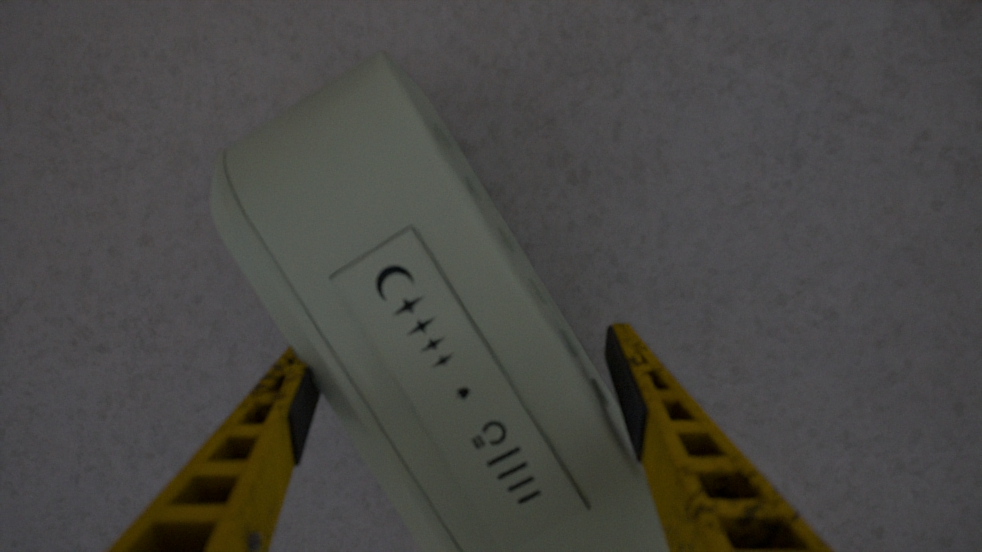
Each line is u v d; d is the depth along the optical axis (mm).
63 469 221
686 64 194
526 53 196
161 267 211
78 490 221
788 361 201
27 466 222
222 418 215
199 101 205
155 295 212
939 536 203
